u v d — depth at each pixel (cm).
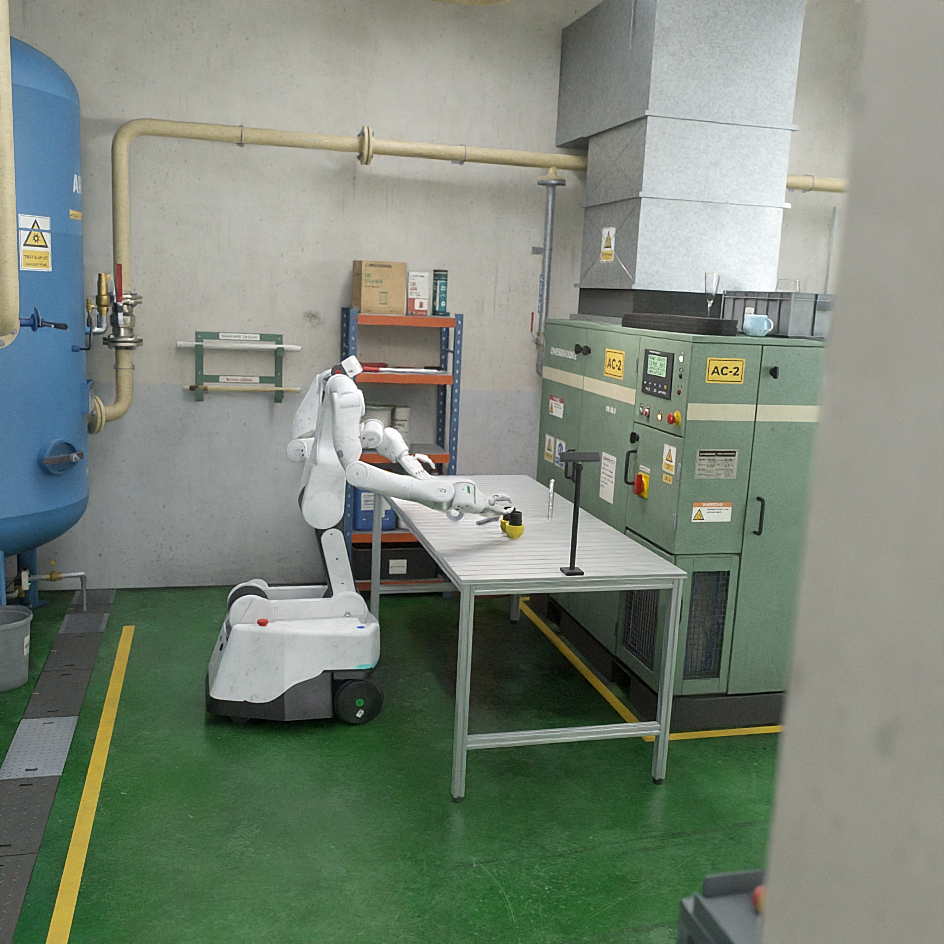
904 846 59.0
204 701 382.9
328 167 502.1
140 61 471.3
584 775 338.5
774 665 382.7
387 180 510.7
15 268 341.5
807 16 551.1
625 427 403.9
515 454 557.1
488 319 538.3
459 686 308.4
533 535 360.7
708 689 377.2
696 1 414.6
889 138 60.2
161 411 504.4
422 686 407.5
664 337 369.2
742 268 443.1
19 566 475.2
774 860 72.5
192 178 487.0
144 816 299.5
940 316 56.0
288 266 506.5
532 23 514.0
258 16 480.5
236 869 274.9
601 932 255.3
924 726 57.3
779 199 441.2
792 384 361.2
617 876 280.3
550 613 500.6
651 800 323.8
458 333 535.6
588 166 484.2
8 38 328.5
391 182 511.4
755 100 429.5
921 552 57.5
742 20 421.2
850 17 557.6
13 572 501.2
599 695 407.1
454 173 518.6
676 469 359.8
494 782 330.7
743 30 422.1
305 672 357.1
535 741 319.0
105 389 495.6
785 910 71.2
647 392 382.2
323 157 500.6
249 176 493.5
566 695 405.5
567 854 290.2
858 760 63.1
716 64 422.0
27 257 384.1
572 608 463.0
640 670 390.0
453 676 419.7
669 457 365.2
